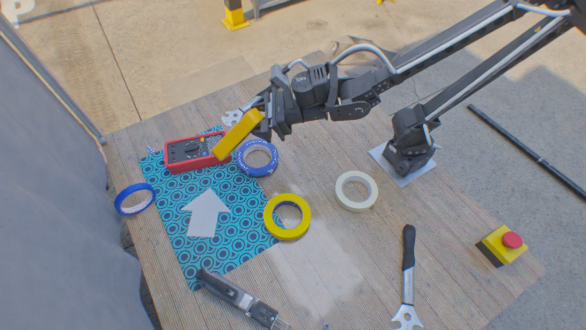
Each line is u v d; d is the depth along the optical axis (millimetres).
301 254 741
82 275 491
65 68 2389
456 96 607
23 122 556
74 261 483
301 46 2559
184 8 2855
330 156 899
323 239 762
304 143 924
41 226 427
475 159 1947
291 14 2814
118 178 853
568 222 1718
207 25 2712
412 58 552
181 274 713
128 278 652
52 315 365
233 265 723
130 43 2565
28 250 392
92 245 541
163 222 781
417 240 762
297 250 746
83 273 496
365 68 2395
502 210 1755
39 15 2777
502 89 2296
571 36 2661
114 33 2639
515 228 1696
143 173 860
